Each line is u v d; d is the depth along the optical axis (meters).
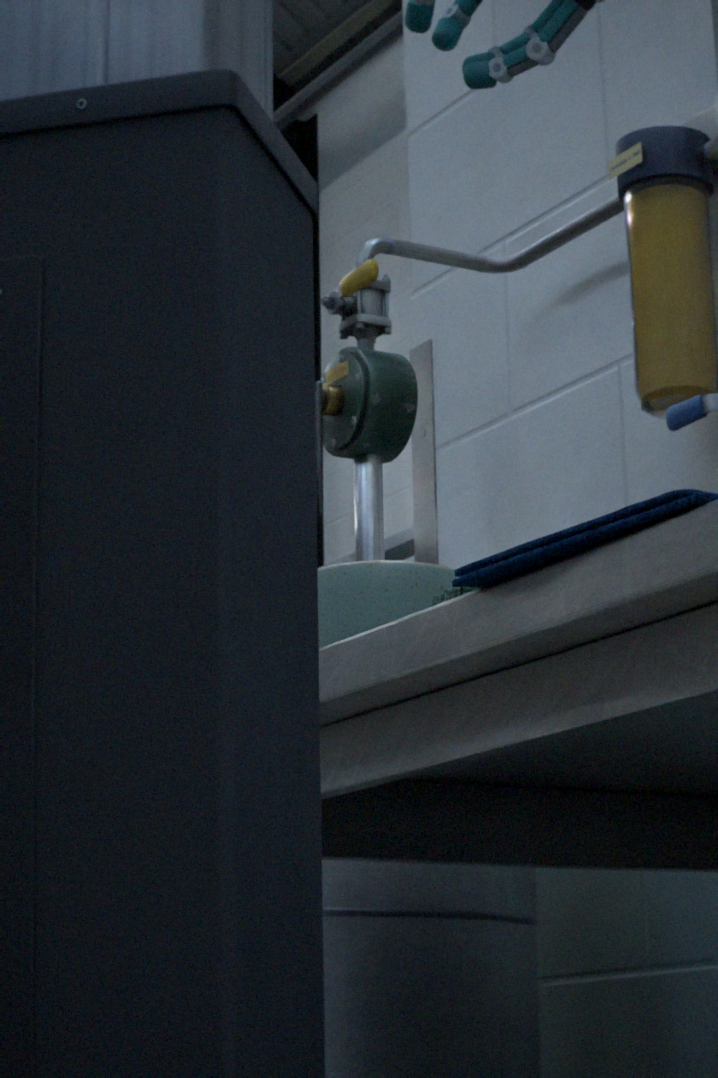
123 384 0.816
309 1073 0.836
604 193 2.618
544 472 2.674
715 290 2.416
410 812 1.961
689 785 2.050
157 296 0.821
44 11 0.879
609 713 1.364
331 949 2.095
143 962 0.767
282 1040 0.805
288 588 0.859
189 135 0.832
